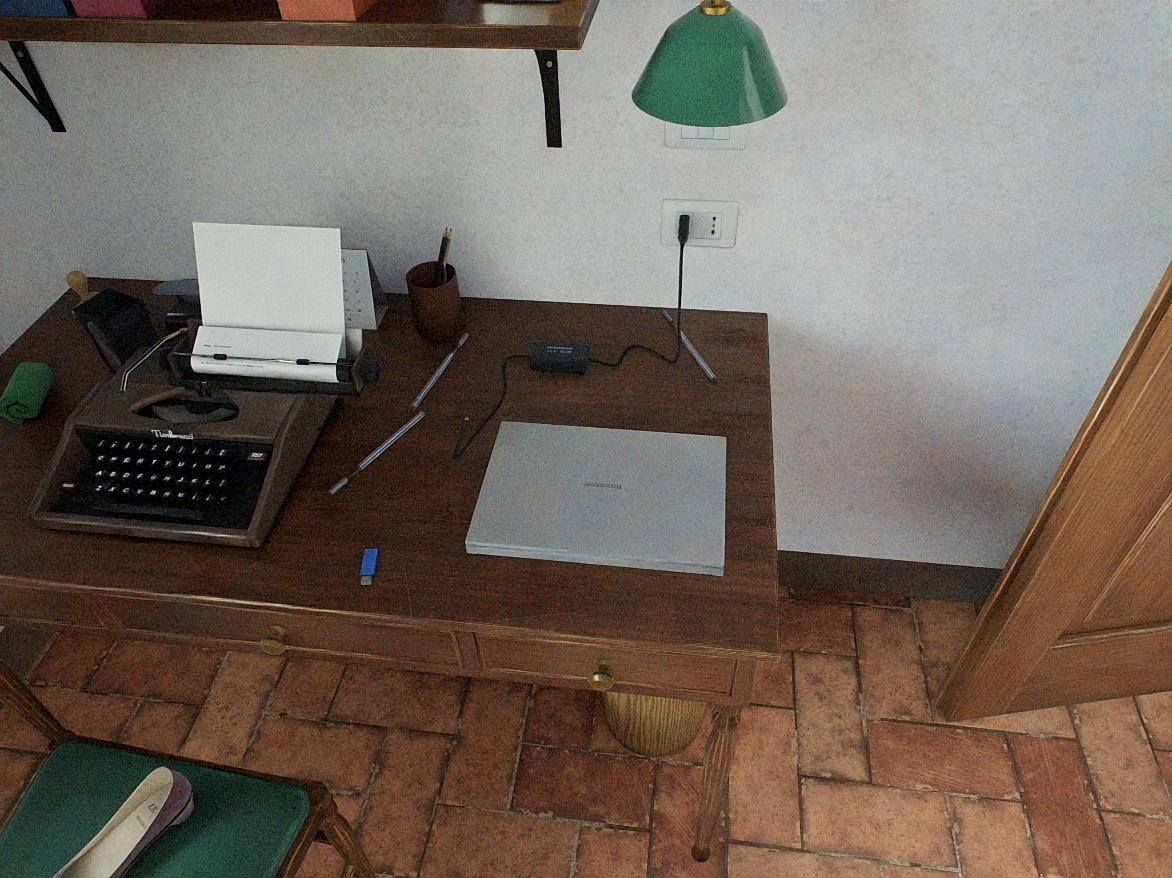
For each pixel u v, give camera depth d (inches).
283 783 44.32
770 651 35.64
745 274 51.82
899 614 71.33
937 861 56.94
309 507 42.45
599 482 41.83
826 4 40.49
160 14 34.10
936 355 54.19
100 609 42.35
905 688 66.32
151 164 51.98
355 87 46.66
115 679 69.05
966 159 44.90
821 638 69.86
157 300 56.60
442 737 64.52
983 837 57.99
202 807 43.22
